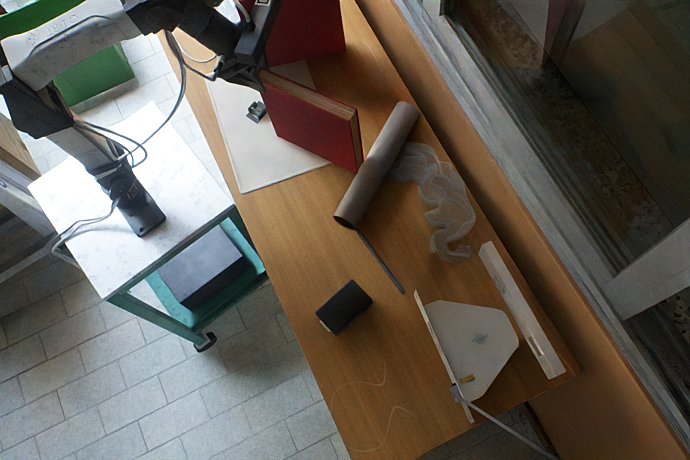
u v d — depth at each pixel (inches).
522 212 40.67
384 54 51.27
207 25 37.51
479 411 38.21
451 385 41.47
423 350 43.24
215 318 68.70
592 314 37.93
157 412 73.39
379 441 41.61
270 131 49.89
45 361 76.67
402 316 44.14
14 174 72.05
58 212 51.84
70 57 35.42
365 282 45.20
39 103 36.06
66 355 76.66
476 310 42.32
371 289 44.99
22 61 34.18
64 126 38.85
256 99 50.96
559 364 39.95
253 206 47.99
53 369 76.25
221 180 82.41
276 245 46.78
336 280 45.45
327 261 45.99
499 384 42.07
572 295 40.53
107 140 45.21
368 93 50.25
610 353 39.18
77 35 34.39
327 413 71.51
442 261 45.17
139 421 73.26
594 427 49.40
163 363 75.20
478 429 69.48
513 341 41.49
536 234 40.16
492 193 45.89
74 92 85.85
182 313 67.97
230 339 75.36
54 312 78.60
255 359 74.28
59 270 80.37
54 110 37.24
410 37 47.40
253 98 51.01
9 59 34.35
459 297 44.20
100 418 73.81
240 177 48.82
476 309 42.34
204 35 37.82
